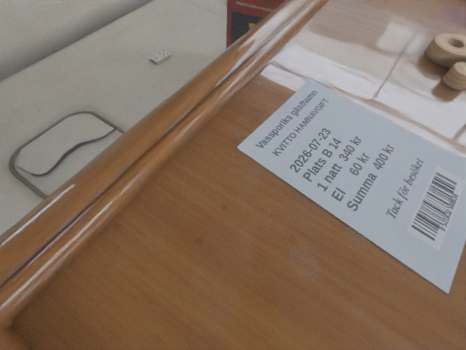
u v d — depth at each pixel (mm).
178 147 180
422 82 236
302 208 162
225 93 205
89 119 551
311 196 166
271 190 168
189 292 133
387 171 179
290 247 148
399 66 249
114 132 539
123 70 615
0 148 490
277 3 526
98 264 139
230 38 627
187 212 158
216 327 125
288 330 126
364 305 133
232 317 128
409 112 214
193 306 130
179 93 194
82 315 126
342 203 164
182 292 133
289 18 270
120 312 127
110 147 166
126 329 123
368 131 199
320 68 242
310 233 153
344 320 129
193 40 702
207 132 193
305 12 278
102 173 154
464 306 135
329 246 149
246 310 130
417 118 210
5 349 110
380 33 281
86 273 136
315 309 131
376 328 127
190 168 175
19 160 487
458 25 295
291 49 257
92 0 697
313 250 148
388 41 273
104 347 119
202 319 127
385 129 201
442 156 188
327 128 199
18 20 587
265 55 236
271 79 230
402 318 130
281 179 173
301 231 154
